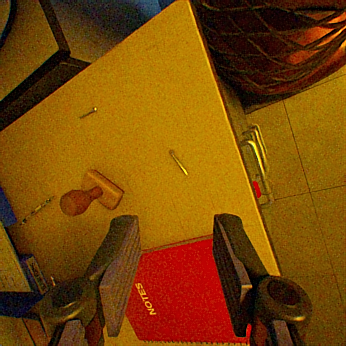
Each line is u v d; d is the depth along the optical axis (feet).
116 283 0.231
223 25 2.169
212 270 0.836
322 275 3.094
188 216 0.857
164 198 0.878
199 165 0.780
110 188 0.908
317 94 2.551
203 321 0.926
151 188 0.890
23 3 1.008
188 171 0.803
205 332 0.939
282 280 0.214
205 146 0.752
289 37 1.989
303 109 2.645
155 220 0.927
